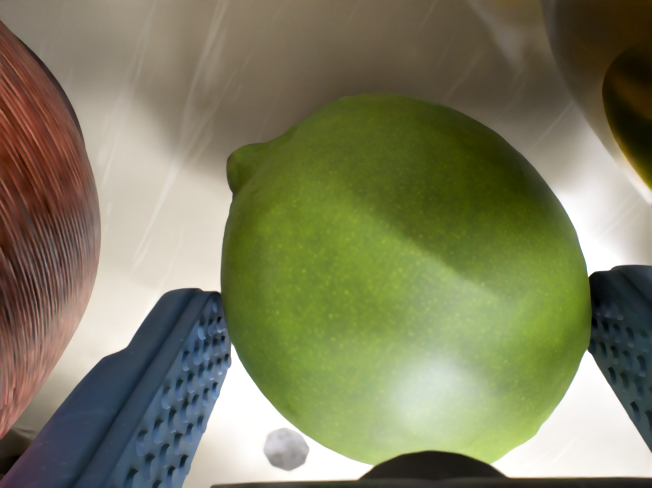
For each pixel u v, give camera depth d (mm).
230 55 118
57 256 89
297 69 117
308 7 110
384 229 71
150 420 72
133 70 123
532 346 76
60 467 62
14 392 87
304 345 76
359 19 110
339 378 75
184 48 119
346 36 112
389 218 71
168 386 78
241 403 170
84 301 106
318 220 74
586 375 143
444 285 71
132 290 155
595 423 150
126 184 138
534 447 158
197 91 123
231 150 129
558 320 79
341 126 80
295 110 121
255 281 79
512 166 80
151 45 120
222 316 104
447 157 76
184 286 151
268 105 122
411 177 74
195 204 137
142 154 133
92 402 72
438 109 85
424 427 77
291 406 84
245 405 170
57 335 95
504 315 73
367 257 71
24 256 81
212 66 120
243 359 89
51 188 88
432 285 71
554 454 158
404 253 71
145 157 133
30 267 82
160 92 125
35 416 189
